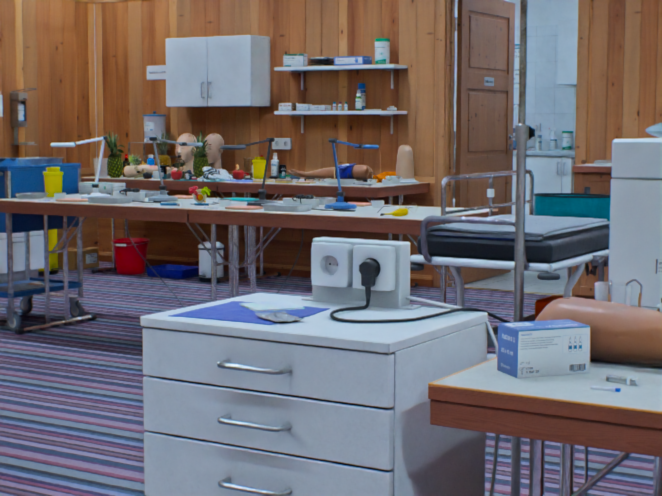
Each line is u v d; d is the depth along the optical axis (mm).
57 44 9913
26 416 4911
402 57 8808
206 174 8941
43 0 9756
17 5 9526
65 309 7111
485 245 4707
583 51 8100
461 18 8691
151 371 2277
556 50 12015
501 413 1927
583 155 8159
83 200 6536
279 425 2137
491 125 9218
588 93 8123
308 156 9288
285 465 2138
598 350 2133
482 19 8985
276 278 9296
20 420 4845
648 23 7879
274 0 9328
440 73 8647
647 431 1808
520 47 3046
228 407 2191
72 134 10114
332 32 9089
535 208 5570
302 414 2111
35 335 6783
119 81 10177
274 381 2135
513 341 2031
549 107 12101
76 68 10115
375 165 8996
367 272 2356
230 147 5926
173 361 2248
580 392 1919
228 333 2174
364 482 2058
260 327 2157
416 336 2087
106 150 10312
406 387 2066
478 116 9016
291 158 9368
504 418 1925
